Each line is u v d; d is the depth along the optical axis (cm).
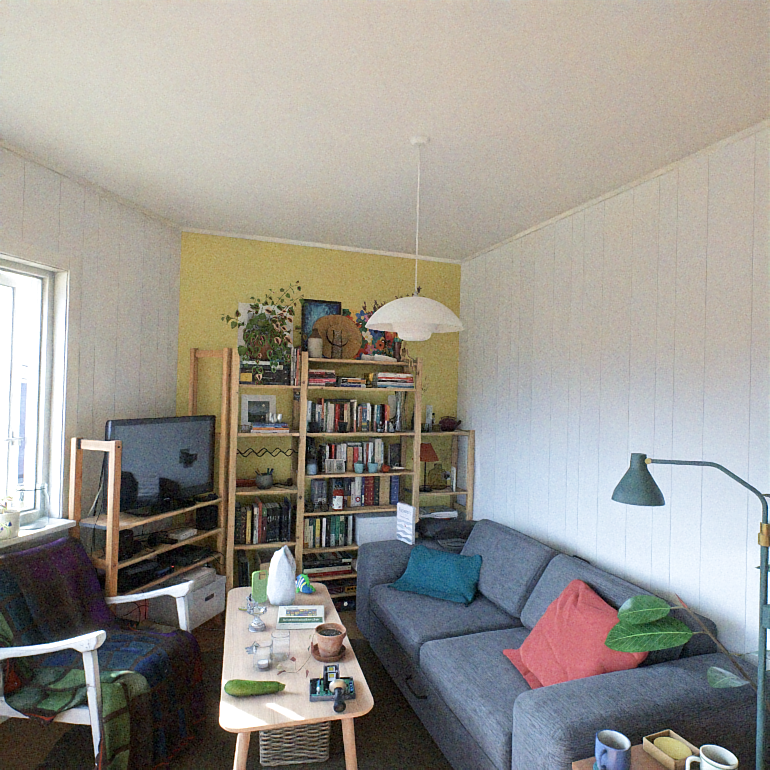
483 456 394.4
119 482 266.3
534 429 336.9
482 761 189.8
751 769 174.7
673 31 155.4
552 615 220.3
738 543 210.1
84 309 286.0
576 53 166.7
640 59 168.8
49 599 229.3
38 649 198.2
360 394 407.4
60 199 269.8
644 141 223.1
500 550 292.0
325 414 378.6
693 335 231.7
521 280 355.2
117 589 272.3
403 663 260.2
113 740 191.0
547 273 329.1
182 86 191.4
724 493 216.2
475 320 411.6
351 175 267.4
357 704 177.2
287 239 386.3
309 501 393.8
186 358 364.6
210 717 247.2
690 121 205.9
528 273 347.9
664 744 149.5
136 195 304.6
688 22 151.5
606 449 278.1
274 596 253.4
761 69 172.2
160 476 303.0
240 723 165.6
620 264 272.8
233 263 375.2
